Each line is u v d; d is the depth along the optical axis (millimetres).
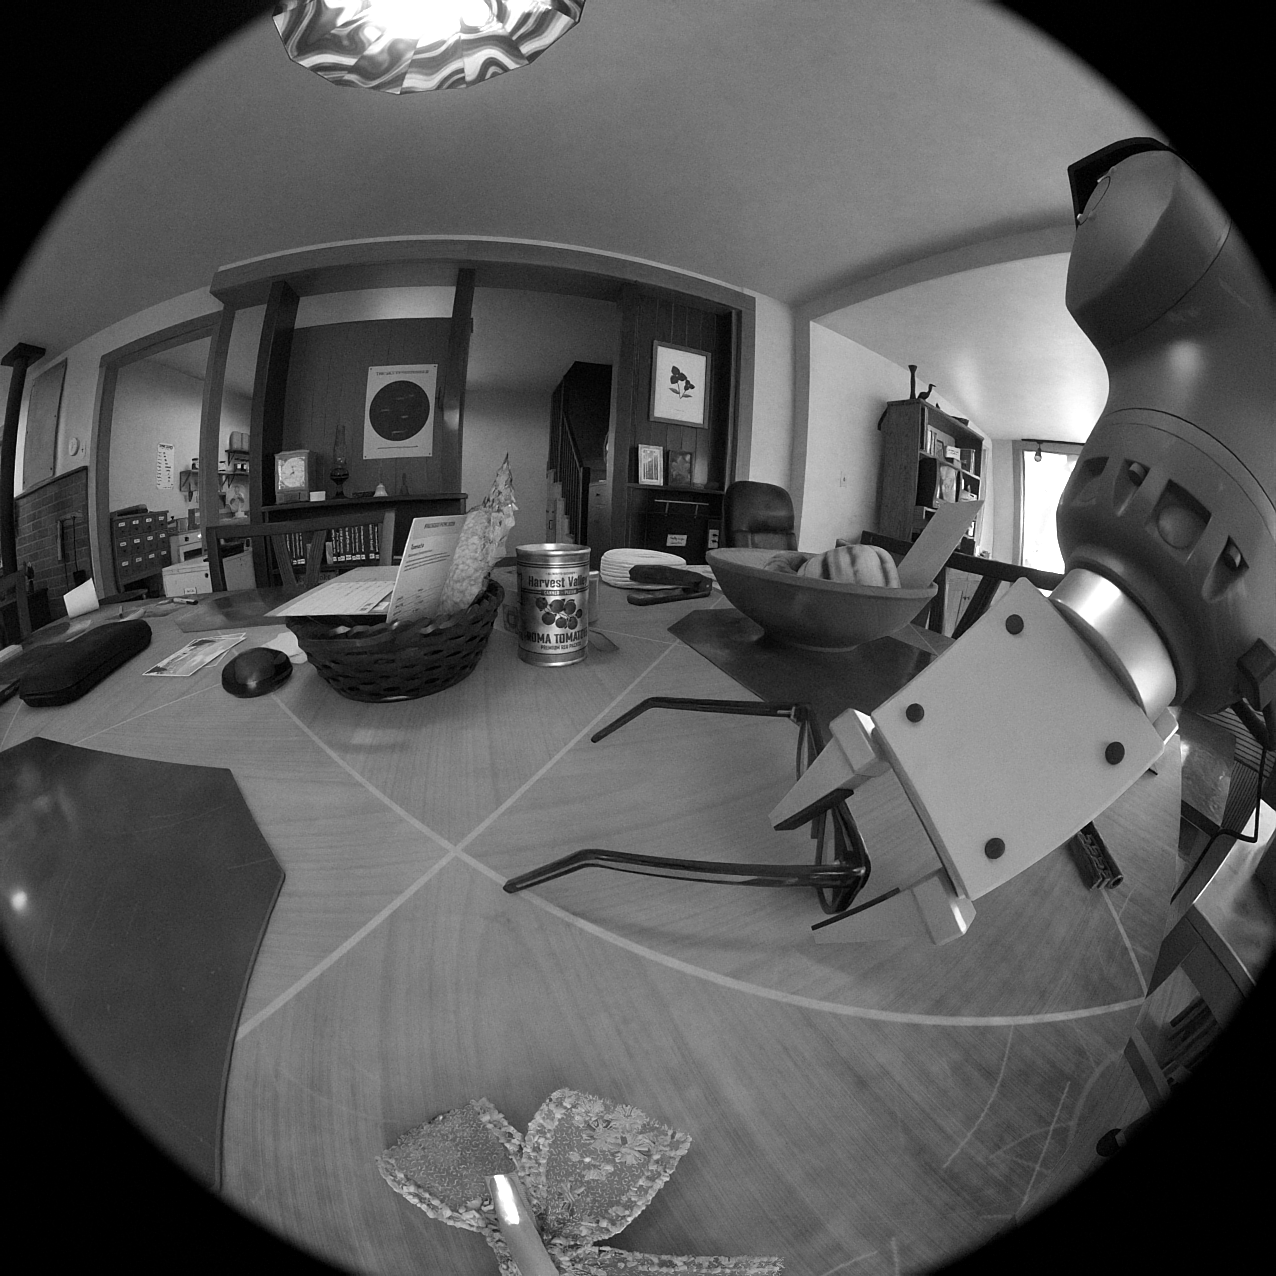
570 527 4230
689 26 314
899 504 2507
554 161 1009
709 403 2401
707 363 2298
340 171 735
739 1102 66
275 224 871
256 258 1039
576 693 338
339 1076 52
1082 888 105
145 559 1625
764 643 482
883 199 980
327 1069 53
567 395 4348
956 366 2204
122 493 1465
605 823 195
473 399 4777
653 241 1670
